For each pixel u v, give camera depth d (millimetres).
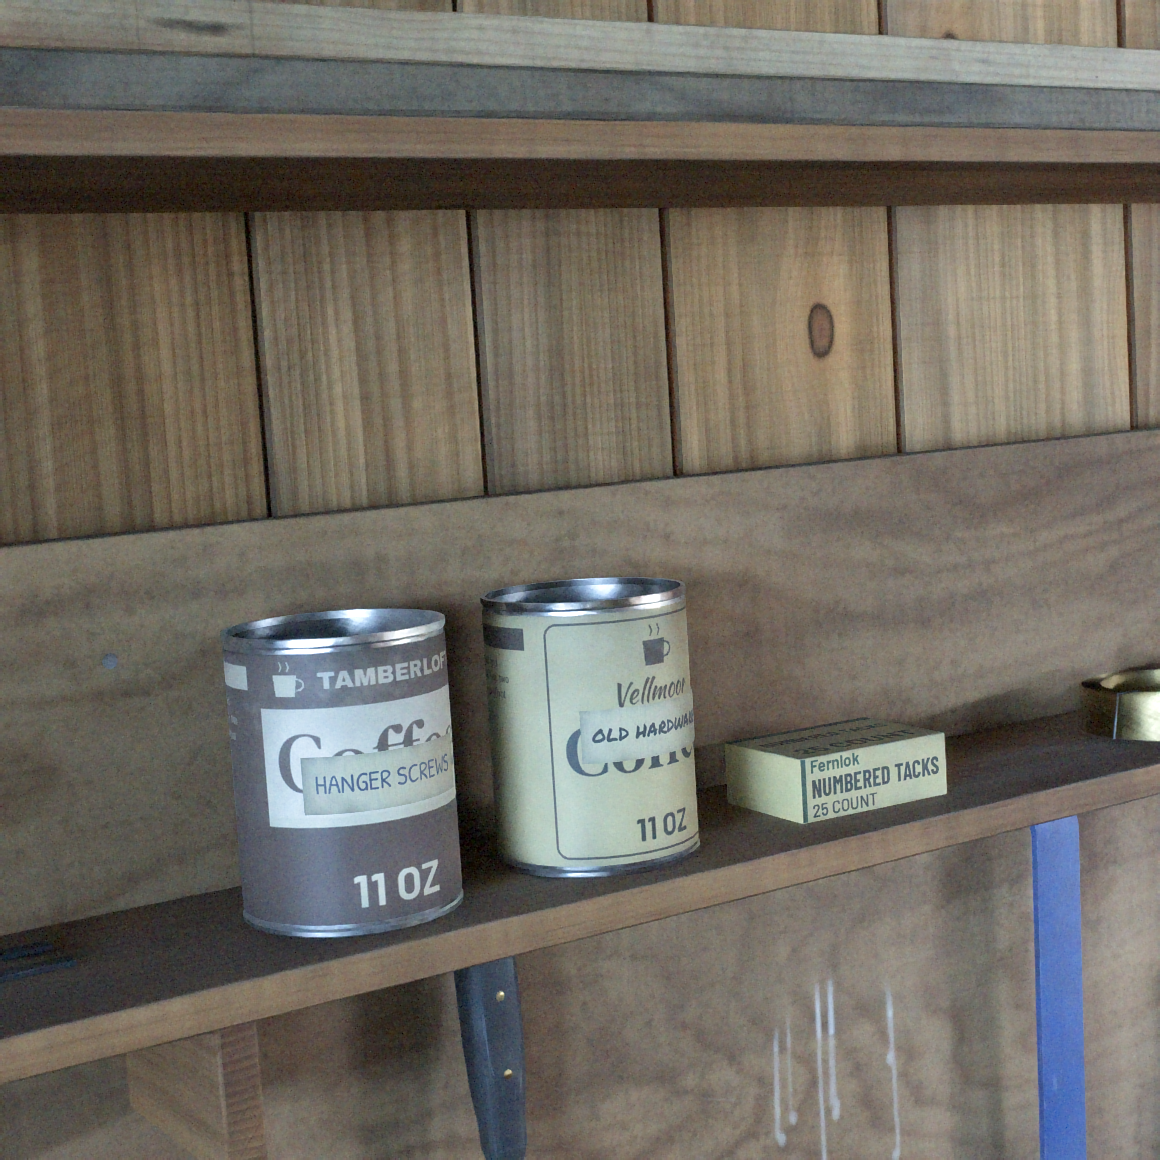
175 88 997
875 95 1252
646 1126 1137
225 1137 861
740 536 1151
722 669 1149
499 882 961
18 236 1008
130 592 948
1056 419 1430
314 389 1104
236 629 932
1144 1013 1370
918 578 1230
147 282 1047
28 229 1011
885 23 1321
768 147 968
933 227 1354
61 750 934
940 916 1257
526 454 1183
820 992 1205
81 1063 791
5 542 1013
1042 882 1254
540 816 963
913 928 1244
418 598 1035
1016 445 1271
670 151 936
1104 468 1317
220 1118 861
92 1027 792
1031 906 1302
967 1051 1277
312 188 967
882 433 1339
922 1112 1258
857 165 1022
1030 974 1305
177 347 1058
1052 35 1406
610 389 1214
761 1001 1179
